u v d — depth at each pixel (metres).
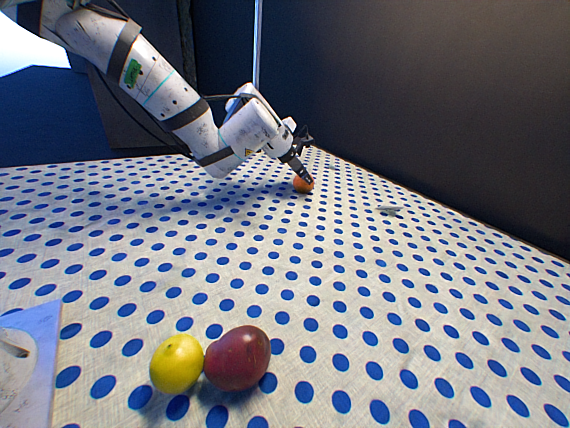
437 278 0.540
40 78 7.507
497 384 0.356
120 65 0.422
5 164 2.416
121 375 0.310
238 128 0.540
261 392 0.312
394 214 0.781
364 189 0.929
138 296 0.411
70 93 5.994
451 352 0.391
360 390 0.327
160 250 0.513
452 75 0.823
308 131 1.496
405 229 0.707
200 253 0.519
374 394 0.325
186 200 0.702
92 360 0.320
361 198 0.856
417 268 0.562
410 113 0.966
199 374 0.290
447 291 0.509
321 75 1.306
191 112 0.497
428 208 0.850
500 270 0.592
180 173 0.857
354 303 0.453
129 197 0.679
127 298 0.405
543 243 0.731
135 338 0.351
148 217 0.609
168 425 0.273
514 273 0.589
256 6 0.879
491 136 0.774
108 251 0.492
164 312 0.392
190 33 2.680
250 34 1.783
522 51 0.677
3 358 0.270
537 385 0.361
